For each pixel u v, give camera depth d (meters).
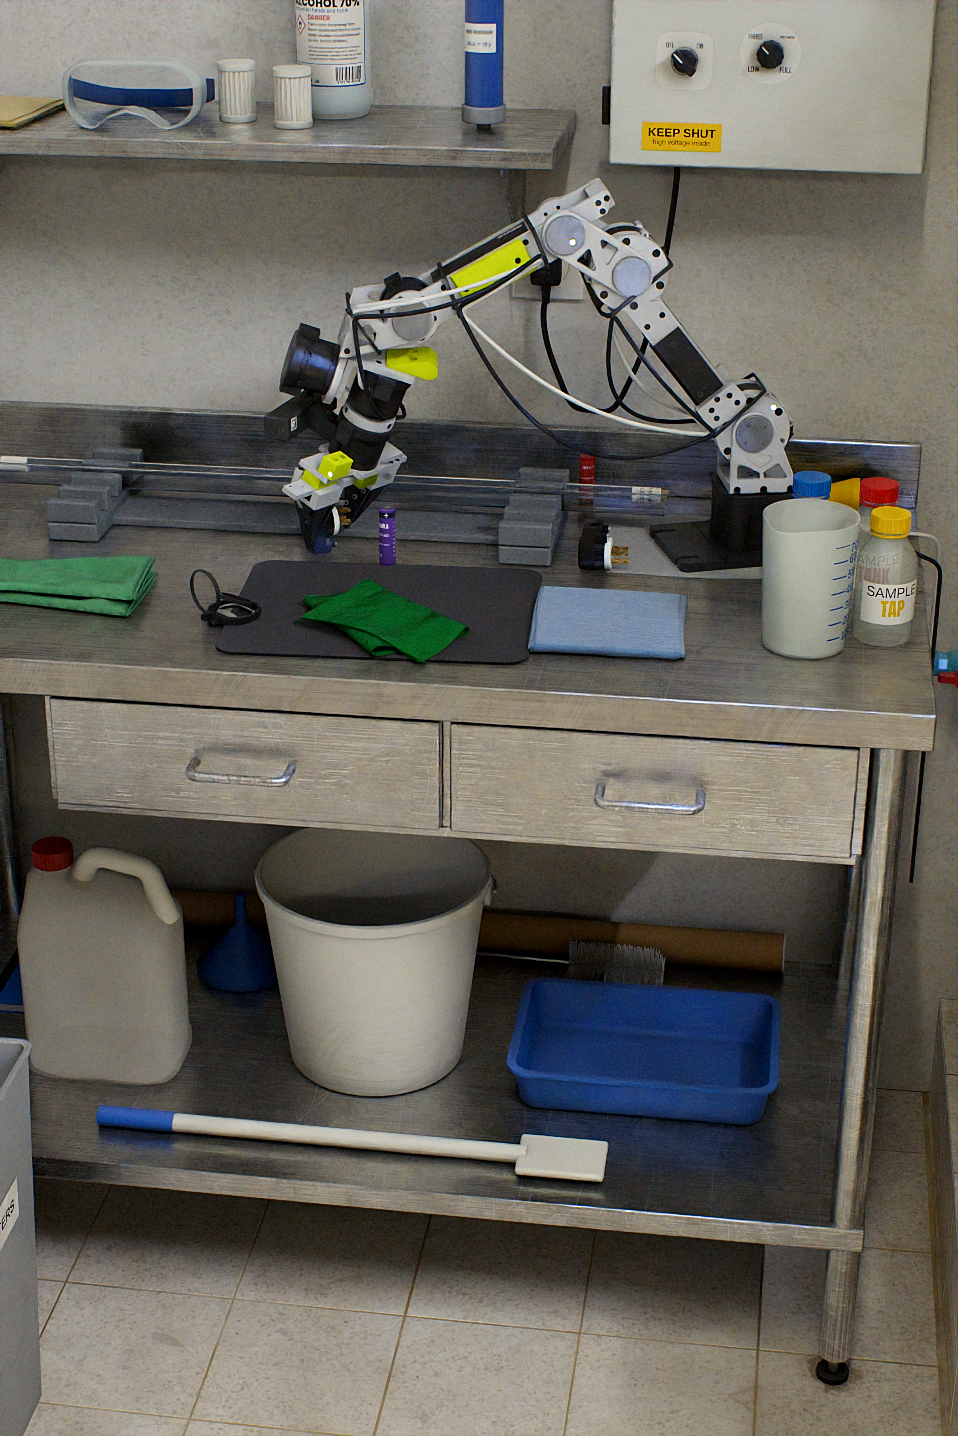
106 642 2.329
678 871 2.993
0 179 2.731
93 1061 2.747
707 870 2.986
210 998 2.885
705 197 2.619
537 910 3.049
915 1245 2.781
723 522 2.543
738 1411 2.516
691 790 2.248
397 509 2.663
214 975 2.905
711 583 2.479
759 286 2.653
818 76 2.377
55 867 2.637
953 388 2.670
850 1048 2.371
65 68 2.663
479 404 2.764
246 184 2.691
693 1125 2.636
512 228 2.423
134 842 3.096
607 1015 2.811
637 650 2.288
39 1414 2.509
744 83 2.392
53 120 2.537
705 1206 2.498
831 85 2.379
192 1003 2.874
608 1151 2.590
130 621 2.380
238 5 2.603
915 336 2.651
